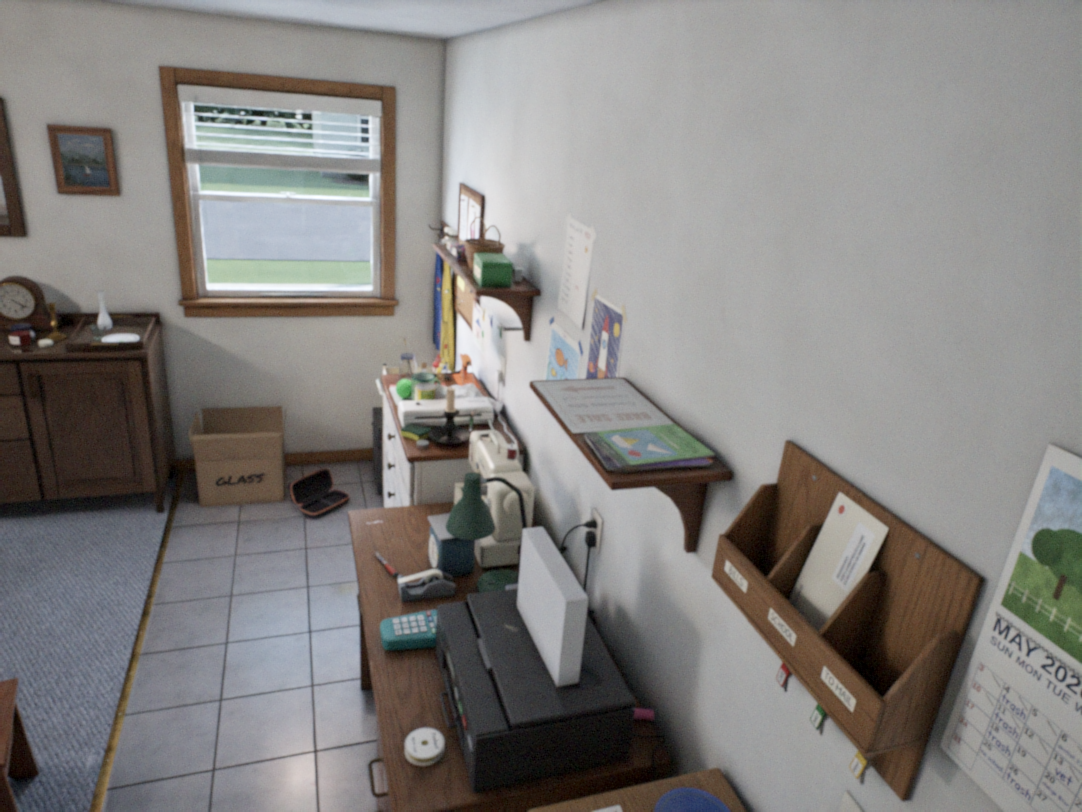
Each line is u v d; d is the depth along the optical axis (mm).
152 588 3193
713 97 1432
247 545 3547
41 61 3279
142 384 3452
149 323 3730
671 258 1618
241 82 3529
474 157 3284
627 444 1458
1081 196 775
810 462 1187
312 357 4132
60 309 3661
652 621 1786
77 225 3551
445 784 1538
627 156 1805
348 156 3817
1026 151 830
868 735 956
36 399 3336
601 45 1924
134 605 3087
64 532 3523
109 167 3485
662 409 1689
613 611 2012
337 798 2332
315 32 3560
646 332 1749
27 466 3429
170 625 2994
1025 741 855
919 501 996
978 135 887
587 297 2091
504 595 1864
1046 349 818
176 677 2741
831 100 1123
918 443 993
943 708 973
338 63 3638
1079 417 787
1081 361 782
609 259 1935
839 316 1127
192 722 2558
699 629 1573
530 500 2205
